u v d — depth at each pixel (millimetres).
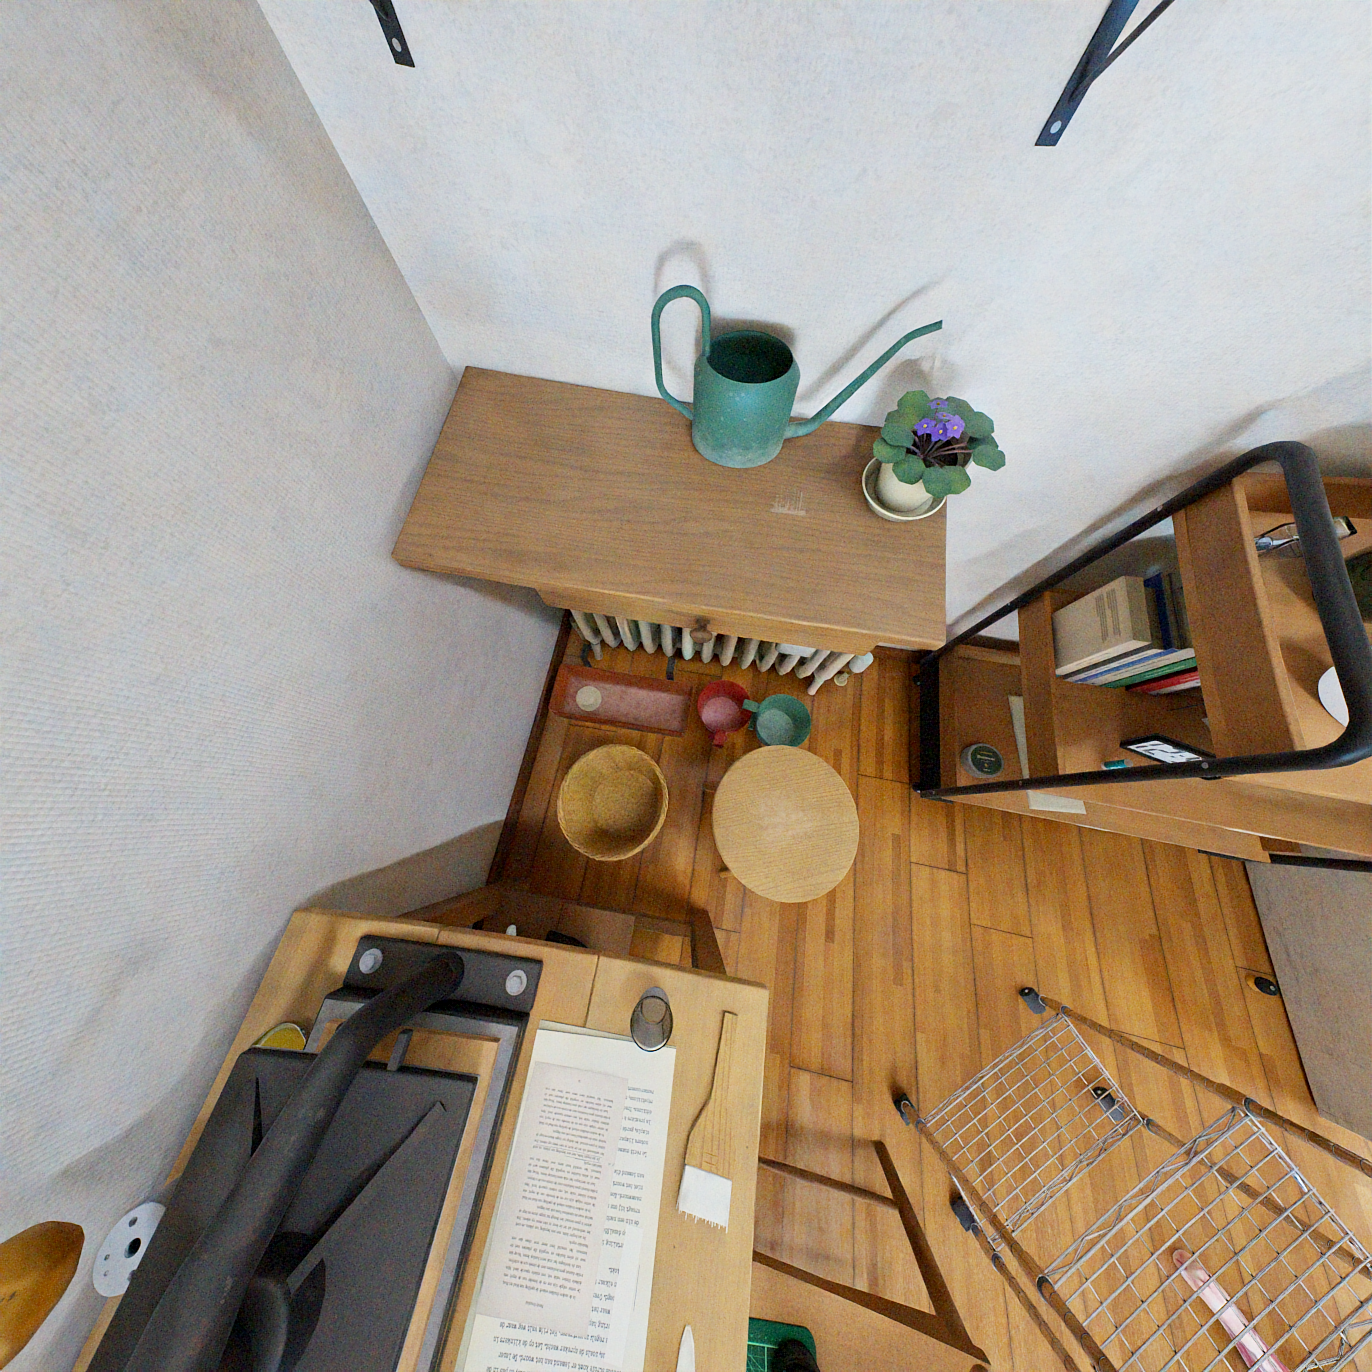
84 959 466
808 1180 1045
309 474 580
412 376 723
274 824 615
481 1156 538
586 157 534
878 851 1406
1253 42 430
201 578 488
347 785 721
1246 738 644
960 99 462
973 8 423
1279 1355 1142
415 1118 462
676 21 448
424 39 489
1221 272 555
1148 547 946
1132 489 824
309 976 623
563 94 498
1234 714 660
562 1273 541
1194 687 985
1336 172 489
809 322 641
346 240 597
